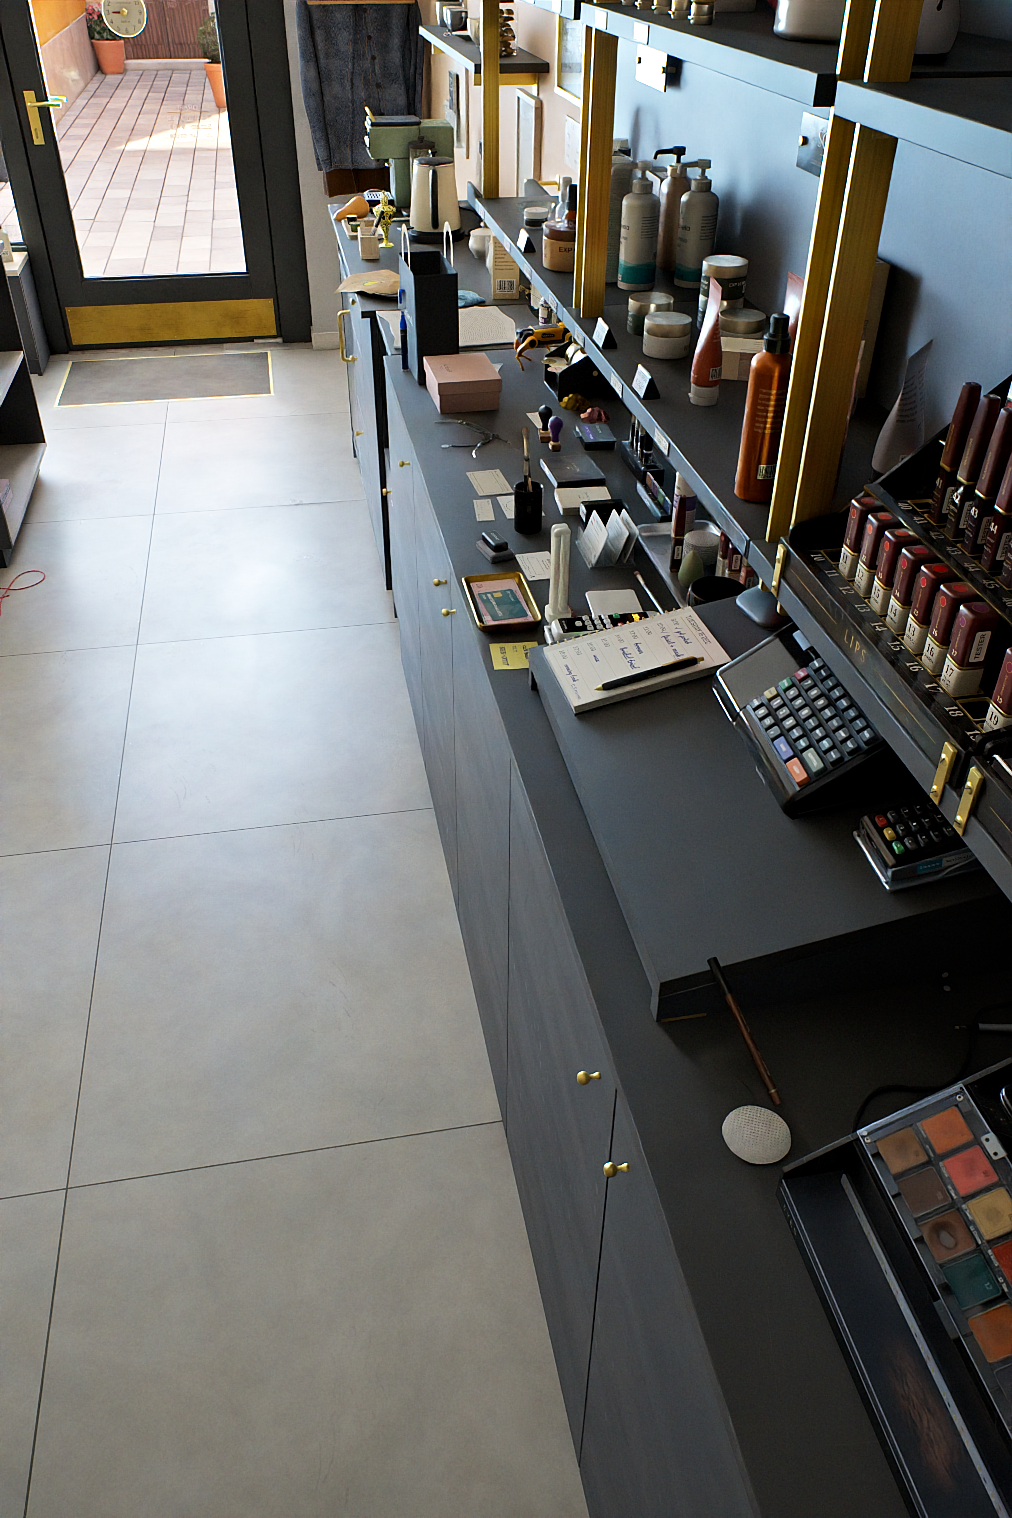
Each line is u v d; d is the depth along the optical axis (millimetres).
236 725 3048
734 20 1226
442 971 2355
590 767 1315
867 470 1210
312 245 5307
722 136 1756
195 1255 1859
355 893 2537
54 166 5052
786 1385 825
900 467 990
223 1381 1701
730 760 1283
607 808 1255
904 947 1094
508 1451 1628
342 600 3595
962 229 1173
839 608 914
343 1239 1883
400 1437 1641
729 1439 813
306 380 5229
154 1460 1615
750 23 1197
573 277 1820
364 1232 1893
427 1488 1589
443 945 2413
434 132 3751
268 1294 1808
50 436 4665
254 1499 1576
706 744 1311
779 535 1070
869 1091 1030
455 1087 2125
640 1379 1092
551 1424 1657
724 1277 889
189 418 4838
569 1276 1440
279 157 5180
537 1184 1632
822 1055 1061
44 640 3389
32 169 5044
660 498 1993
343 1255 1861
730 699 1313
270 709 3109
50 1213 1916
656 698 1395
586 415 2327
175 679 3225
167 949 2398
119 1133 2041
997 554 858
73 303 5387
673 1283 930
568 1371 1531
